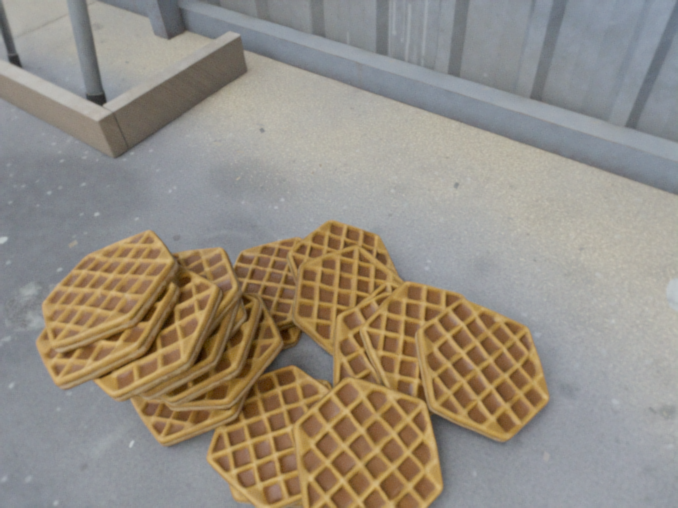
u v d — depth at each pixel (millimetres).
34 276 933
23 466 706
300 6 1348
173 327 614
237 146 1157
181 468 693
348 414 645
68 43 1536
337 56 1260
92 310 627
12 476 698
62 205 1057
